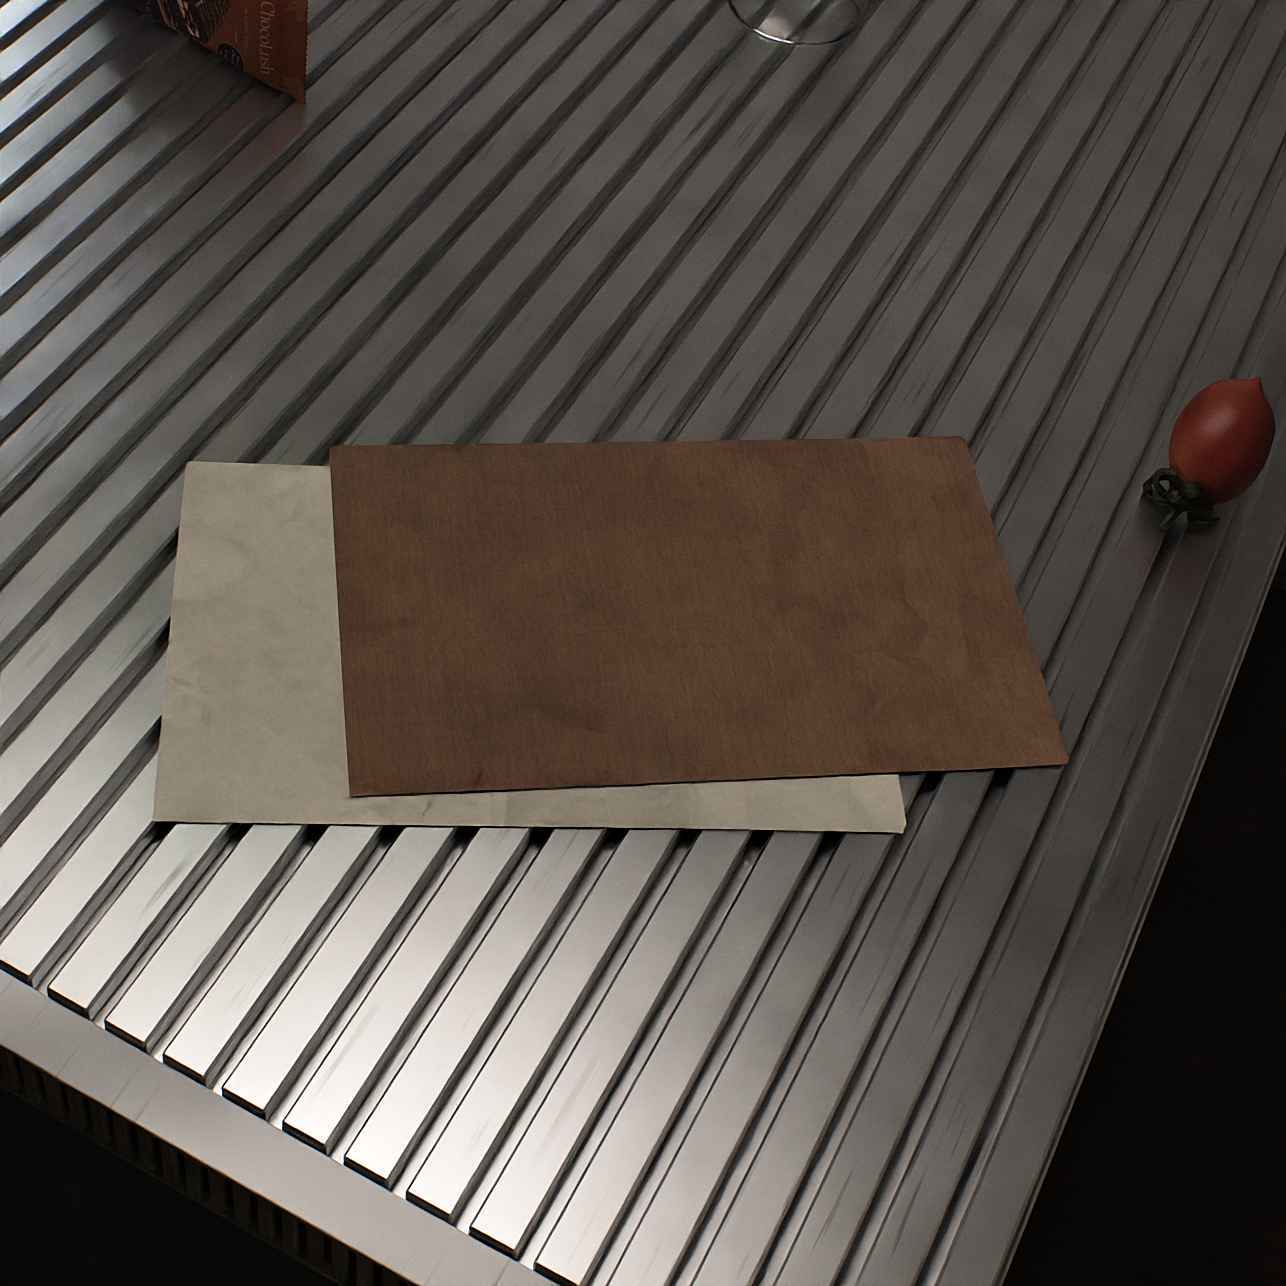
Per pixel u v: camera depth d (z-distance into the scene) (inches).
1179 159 56.38
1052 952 39.02
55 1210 57.75
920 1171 35.81
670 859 39.90
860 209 52.45
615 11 56.73
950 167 54.03
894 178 53.44
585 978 37.47
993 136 55.96
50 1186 58.18
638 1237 34.45
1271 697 87.96
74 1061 35.35
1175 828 41.80
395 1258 33.83
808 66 56.15
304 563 42.80
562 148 52.58
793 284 50.28
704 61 55.72
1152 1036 76.64
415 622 42.10
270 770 39.46
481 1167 34.97
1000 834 40.60
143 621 41.41
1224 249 53.29
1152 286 51.94
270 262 48.58
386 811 39.16
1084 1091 74.84
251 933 37.23
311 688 40.80
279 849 38.42
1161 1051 76.27
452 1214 34.36
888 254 51.44
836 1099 36.52
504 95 53.71
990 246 52.14
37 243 48.09
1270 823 83.64
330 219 49.80
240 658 41.06
